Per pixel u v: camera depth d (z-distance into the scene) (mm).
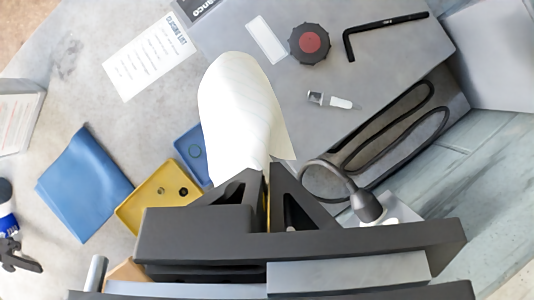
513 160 312
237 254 77
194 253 79
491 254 237
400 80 424
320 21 415
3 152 463
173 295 79
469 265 247
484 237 260
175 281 91
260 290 79
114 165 523
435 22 407
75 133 501
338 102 418
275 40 421
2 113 420
